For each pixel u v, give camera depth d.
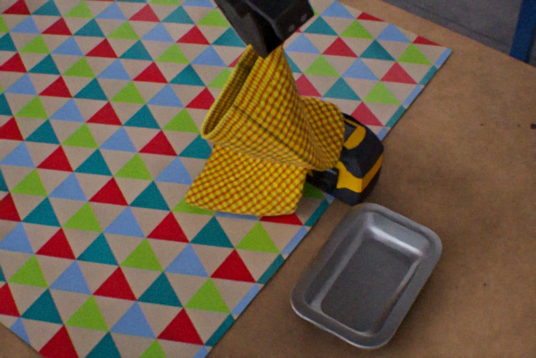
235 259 0.688
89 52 0.863
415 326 0.644
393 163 0.754
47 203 0.732
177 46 0.864
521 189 0.730
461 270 0.676
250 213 0.707
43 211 0.726
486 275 0.672
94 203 0.731
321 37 0.868
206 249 0.696
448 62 0.841
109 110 0.806
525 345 0.628
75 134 0.786
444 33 0.871
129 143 0.776
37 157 0.768
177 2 0.914
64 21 0.899
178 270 0.683
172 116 0.798
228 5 0.492
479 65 0.837
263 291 0.669
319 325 0.620
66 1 0.923
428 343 0.633
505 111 0.794
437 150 0.763
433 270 0.677
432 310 0.652
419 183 0.738
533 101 0.802
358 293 0.661
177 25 0.887
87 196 0.736
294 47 0.858
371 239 0.695
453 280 0.670
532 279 0.667
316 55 0.849
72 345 0.638
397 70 0.832
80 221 0.718
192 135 0.781
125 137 0.782
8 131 0.792
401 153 0.761
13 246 0.702
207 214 0.720
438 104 0.802
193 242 0.701
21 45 0.876
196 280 0.676
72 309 0.660
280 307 0.659
